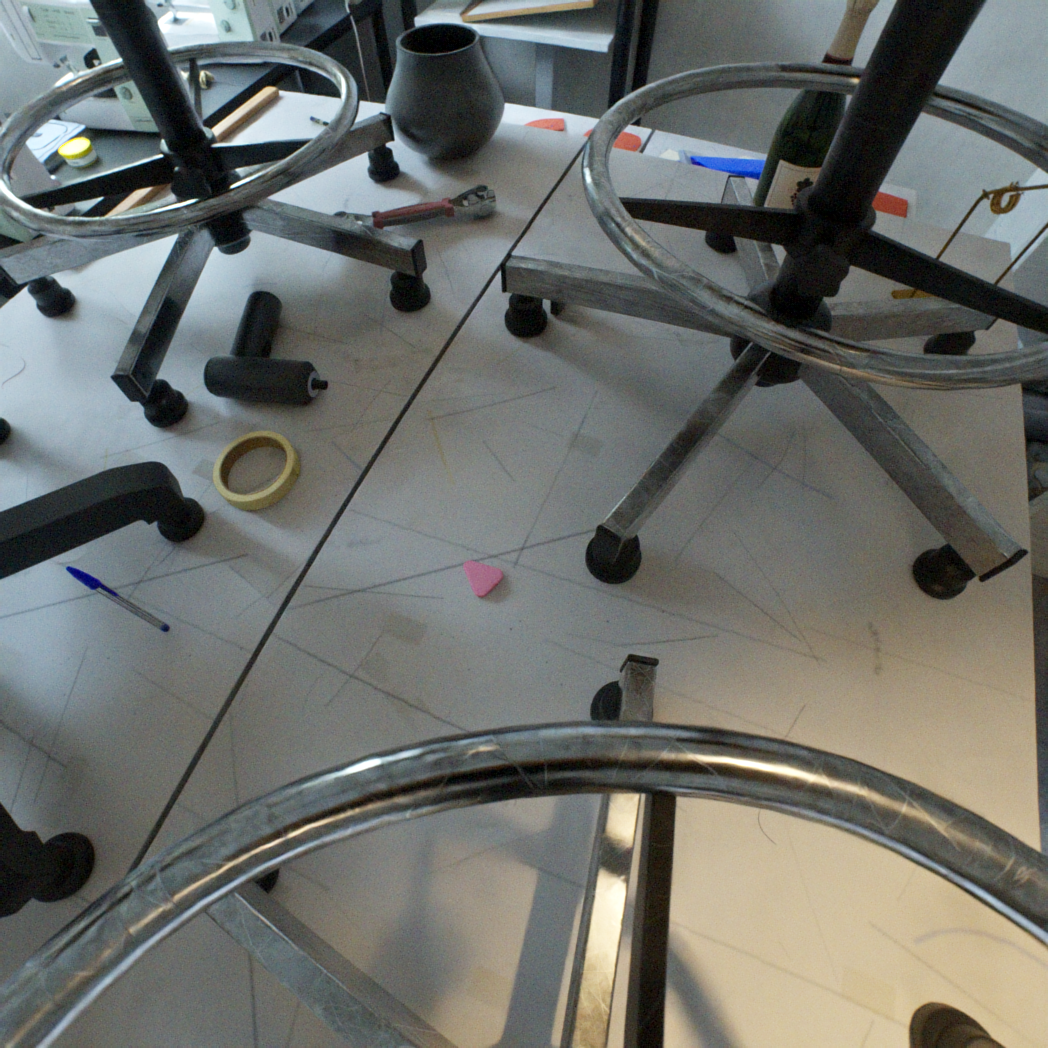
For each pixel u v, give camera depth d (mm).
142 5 536
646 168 909
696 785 165
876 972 398
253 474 631
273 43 717
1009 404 659
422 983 404
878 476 612
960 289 411
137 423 673
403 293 722
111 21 530
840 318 572
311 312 754
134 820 461
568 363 696
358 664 528
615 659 525
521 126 985
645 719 405
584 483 615
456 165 922
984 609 534
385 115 840
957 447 629
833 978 397
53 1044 142
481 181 896
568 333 720
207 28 1697
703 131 2372
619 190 876
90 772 480
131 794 472
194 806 467
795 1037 381
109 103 1481
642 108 502
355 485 624
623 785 167
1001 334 717
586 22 1929
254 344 670
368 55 2332
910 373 333
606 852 356
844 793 158
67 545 510
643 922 160
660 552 575
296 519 602
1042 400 1925
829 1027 383
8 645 539
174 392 660
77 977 141
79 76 687
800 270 445
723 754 165
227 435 659
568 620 544
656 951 156
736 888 430
